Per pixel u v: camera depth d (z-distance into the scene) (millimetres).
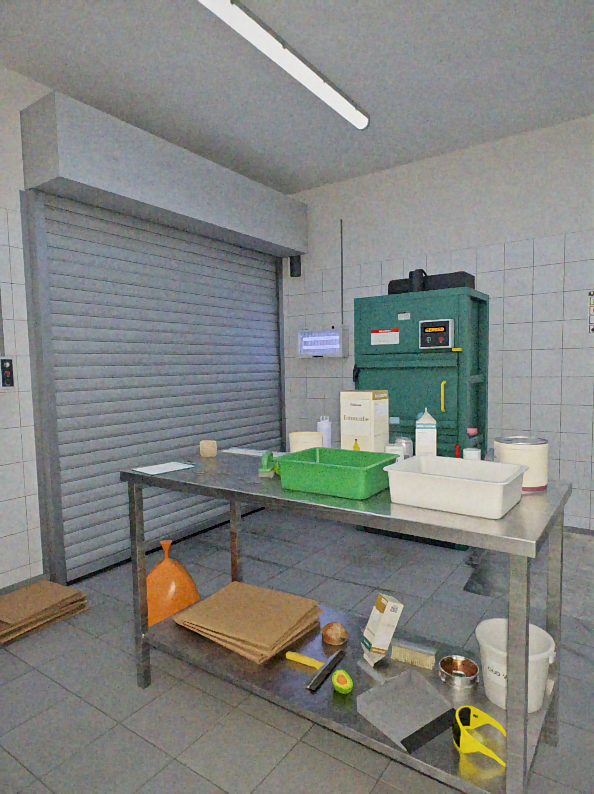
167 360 3622
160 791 1532
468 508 1291
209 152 3804
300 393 4877
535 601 2677
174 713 1877
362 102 3122
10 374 2715
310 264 4697
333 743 1713
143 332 3447
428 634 2394
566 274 3493
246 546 3611
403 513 1326
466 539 1190
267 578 3058
